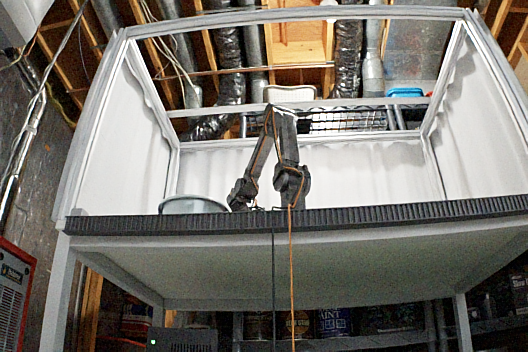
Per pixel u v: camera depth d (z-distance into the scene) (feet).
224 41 7.843
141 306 12.900
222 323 7.037
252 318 5.270
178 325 7.015
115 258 3.620
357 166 6.210
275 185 3.238
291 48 8.665
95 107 3.744
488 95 4.073
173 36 7.759
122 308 12.947
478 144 4.430
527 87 7.447
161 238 2.889
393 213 2.657
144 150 5.388
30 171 8.271
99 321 11.098
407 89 7.316
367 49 8.069
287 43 8.644
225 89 8.702
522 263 6.789
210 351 3.413
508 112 3.580
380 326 5.121
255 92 8.968
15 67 5.225
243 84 8.731
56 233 9.282
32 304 7.805
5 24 3.163
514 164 3.597
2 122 7.188
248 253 3.378
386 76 8.490
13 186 5.009
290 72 9.708
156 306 4.980
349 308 5.282
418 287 4.725
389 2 7.094
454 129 5.131
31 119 5.598
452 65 4.750
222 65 8.592
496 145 3.901
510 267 6.908
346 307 4.932
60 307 2.669
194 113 5.939
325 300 4.895
